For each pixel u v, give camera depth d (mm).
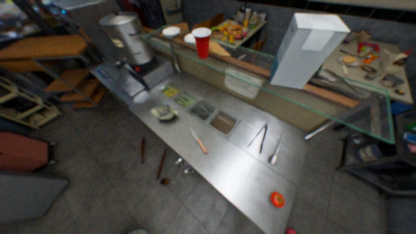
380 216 1127
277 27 2173
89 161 1548
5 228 1193
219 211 1199
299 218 1143
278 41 2309
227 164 652
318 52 322
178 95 977
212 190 1305
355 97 389
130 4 3400
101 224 1179
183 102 990
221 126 832
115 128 1825
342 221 1118
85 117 1976
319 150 1504
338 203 1195
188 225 1148
